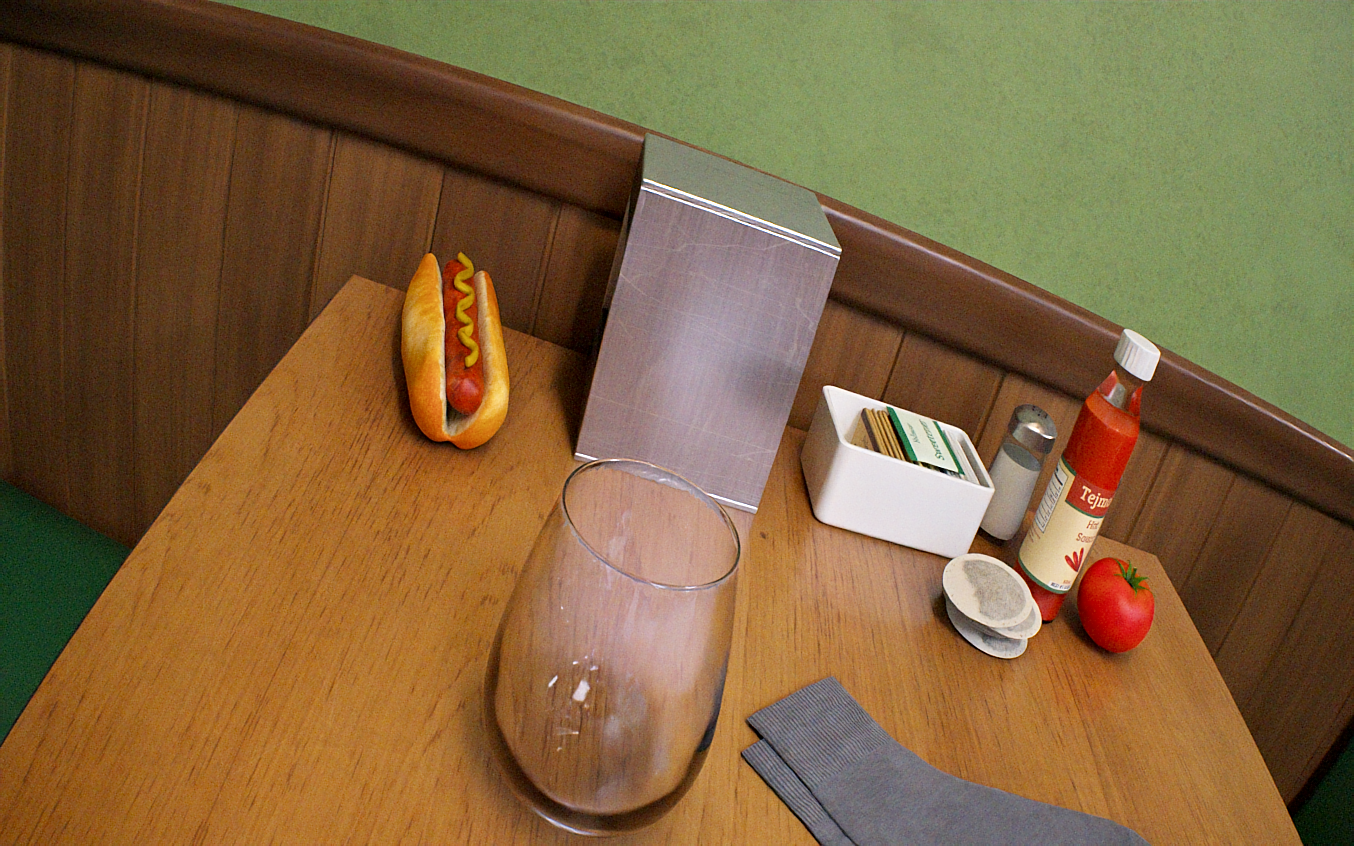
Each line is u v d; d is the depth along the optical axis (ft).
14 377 2.368
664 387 1.749
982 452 2.325
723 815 1.200
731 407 1.766
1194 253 2.112
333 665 1.179
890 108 2.037
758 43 1.998
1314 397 2.238
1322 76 1.899
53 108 2.053
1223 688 1.856
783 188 1.876
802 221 1.713
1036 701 1.622
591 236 2.162
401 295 2.120
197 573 1.206
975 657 1.684
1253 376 2.226
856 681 1.524
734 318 1.699
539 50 2.021
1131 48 1.938
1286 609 2.498
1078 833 1.324
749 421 1.777
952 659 1.657
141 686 1.007
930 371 2.250
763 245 1.647
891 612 1.724
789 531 1.846
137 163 2.114
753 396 1.758
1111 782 1.476
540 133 2.030
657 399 1.758
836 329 2.221
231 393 2.350
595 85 2.047
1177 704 1.747
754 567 1.707
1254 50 1.901
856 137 2.066
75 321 2.289
